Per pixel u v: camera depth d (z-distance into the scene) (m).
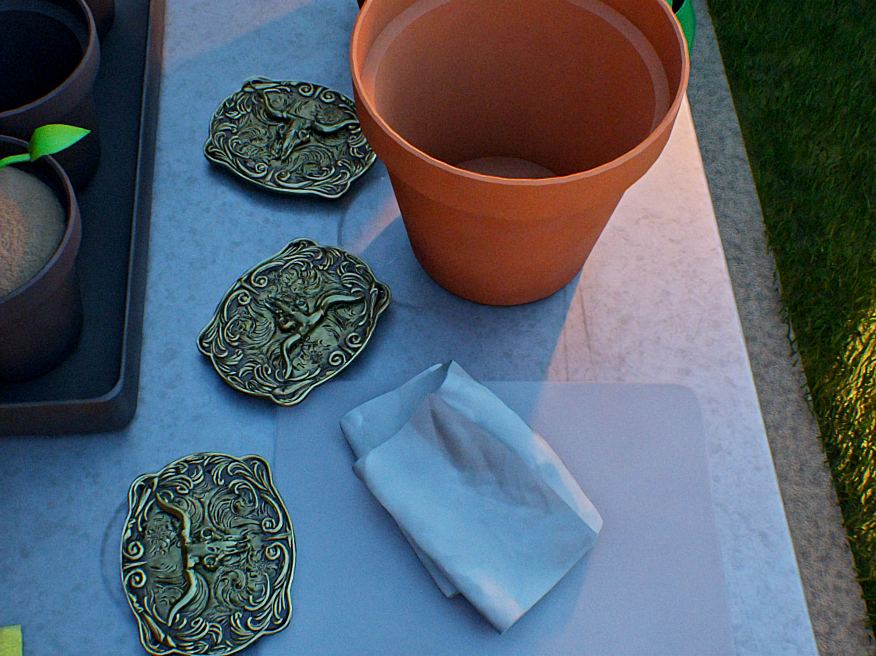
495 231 0.525
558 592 0.527
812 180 1.761
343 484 0.553
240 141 0.649
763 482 0.558
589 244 0.573
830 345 1.618
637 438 0.567
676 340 0.598
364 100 0.500
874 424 1.560
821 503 1.501
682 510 0.548
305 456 0.561
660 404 0.577
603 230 0.634
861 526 1.485
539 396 0.579
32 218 0.526
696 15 1.950
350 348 0.580
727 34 1.906
